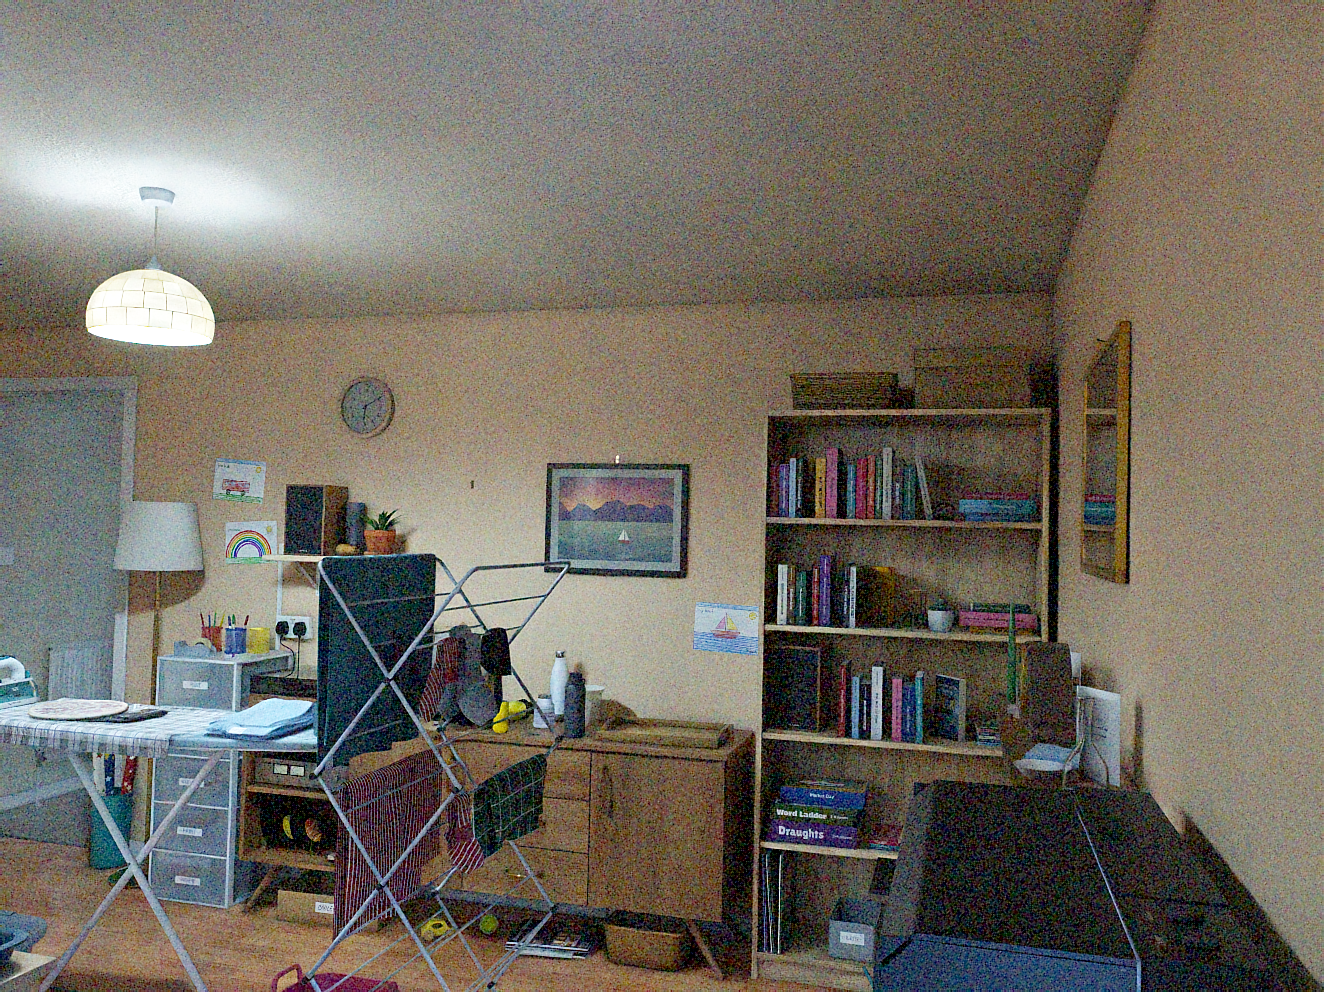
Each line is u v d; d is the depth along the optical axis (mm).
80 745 2761
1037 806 1348
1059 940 900
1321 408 869
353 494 4421
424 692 2333
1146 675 1692
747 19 1784
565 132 2315
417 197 2801
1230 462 1168
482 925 3840
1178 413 1461
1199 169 1347
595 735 3737
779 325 3958
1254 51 1090
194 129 2350
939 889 1022
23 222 3132
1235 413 1149
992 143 2319
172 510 4327
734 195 2721
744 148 2386
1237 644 1128
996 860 1118
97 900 4102
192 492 4640
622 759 3579
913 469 3479
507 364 4254
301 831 3993
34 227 3184
